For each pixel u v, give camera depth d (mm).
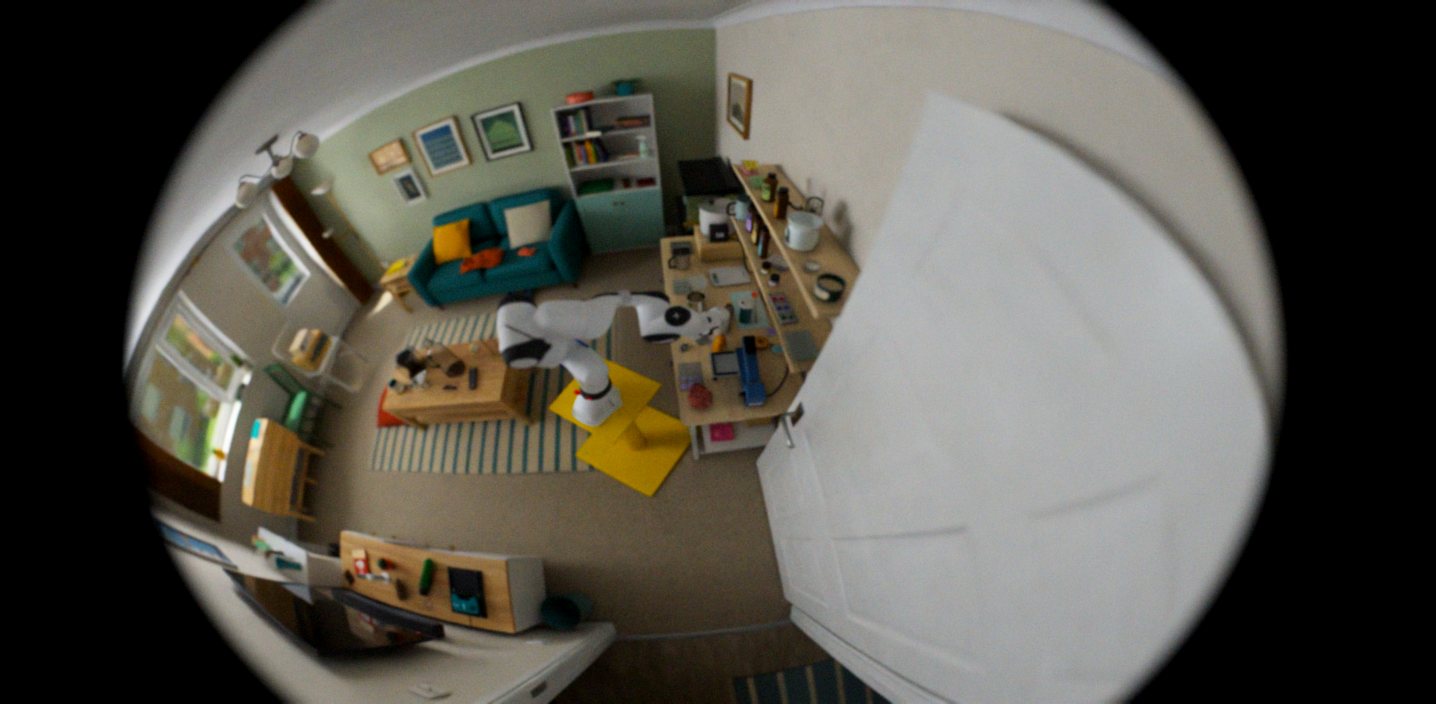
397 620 706
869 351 623
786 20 681
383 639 451
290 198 1359
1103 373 173
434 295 2483
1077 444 197
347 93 494
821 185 948
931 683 290
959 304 362
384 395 2015
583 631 1213
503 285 2575
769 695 1087
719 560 1622
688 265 1795
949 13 200
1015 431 288
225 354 952
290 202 1378
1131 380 139
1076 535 173
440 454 1926
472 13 323
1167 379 100
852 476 728
